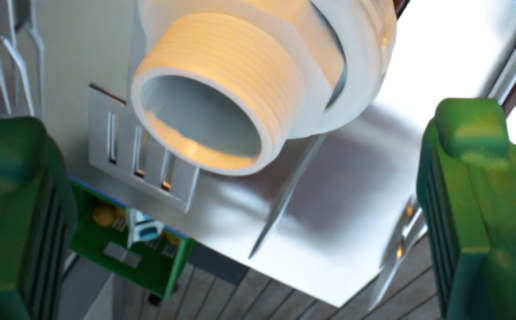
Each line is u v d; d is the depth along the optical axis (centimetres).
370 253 35.2
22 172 9.1
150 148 34.2
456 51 22.9
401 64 24.2
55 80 33.2
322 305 255.6
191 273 277.9
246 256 40.8
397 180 29.5
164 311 336.3
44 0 28.6
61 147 38.7
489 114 11.1
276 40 14.7
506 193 10.1
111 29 28.4
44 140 10.0
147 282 117.4
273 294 263.7
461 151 10.8
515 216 9.6
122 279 300.3
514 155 11.3
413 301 227.3
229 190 35.2
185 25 14.5
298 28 14.4
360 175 30.1
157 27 15.8
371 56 15.9
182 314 328.6
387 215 31.8
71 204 10.6
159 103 15.5
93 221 122.3
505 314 7.8
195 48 13.6
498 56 22.5
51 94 34.4
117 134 35.0
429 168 11.5
